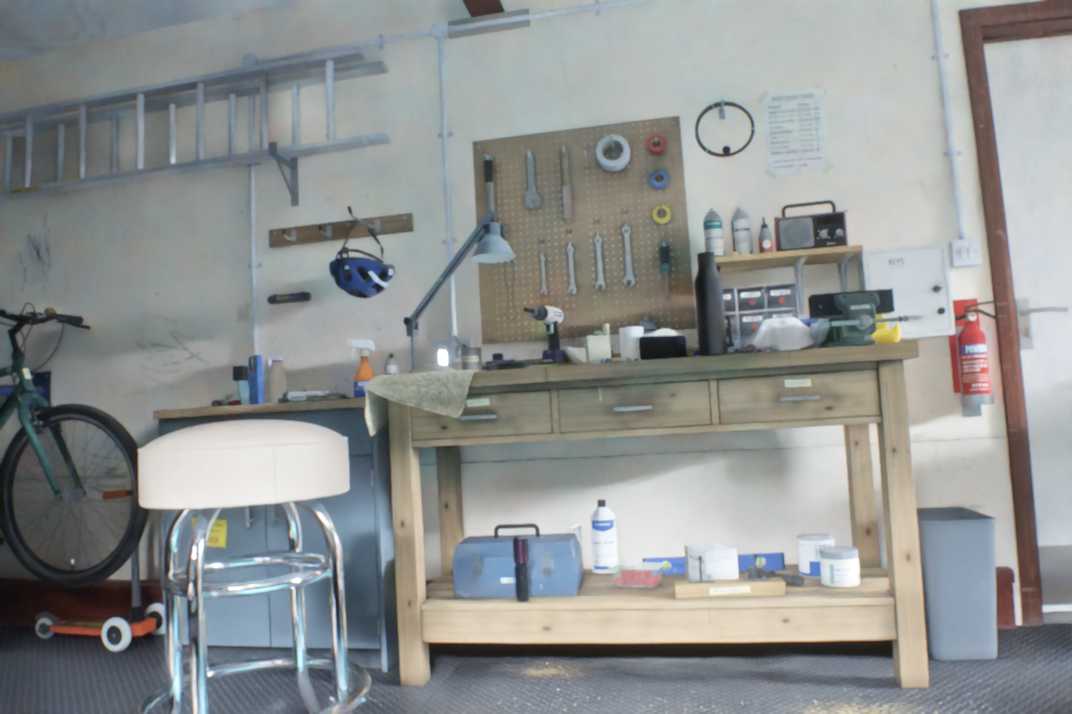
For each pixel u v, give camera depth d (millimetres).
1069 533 2399
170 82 2881
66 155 3139
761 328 2108
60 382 3068
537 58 2754
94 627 2692
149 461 1195
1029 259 2479
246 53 2997
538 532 2262
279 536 2354
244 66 2959
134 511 2472
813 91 2550
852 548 2099
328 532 1287
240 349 2911
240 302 2925
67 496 2500
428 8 2853
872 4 2532
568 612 2066
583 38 2724
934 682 1902
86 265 3080
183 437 1202
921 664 1871
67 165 3134
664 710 1853
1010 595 2294
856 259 2490
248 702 2048
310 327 2859
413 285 2789
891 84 2503
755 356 1975
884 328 1995
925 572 2083
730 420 2009
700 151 2615
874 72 2516
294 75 2850
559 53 2738
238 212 2953
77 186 2960
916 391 2426
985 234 2414
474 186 2740
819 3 2567
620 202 2632
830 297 1881
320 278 2864
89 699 2103
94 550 2984
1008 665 1974
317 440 1252
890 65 2507
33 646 2677
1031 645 2115
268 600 2349
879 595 1936
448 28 2803
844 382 1958
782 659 2172
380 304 2809
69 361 3066
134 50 3107
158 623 2783
